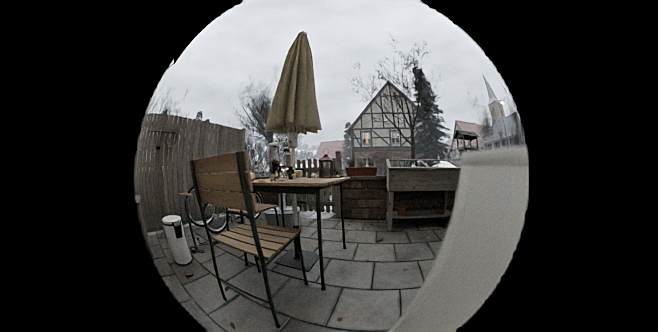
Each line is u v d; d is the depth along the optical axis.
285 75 1.109
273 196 3.072
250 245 0.668
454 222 0.131
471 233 0.099
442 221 2.033
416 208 2.354
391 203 1.945
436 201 2.237
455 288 0.085
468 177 0.123
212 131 2.273
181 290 0.361
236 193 0.531
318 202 0.924
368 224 2.326
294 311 0.657
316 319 0.603
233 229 0.833
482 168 0.100
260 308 0.623
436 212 1.962
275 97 1.168
